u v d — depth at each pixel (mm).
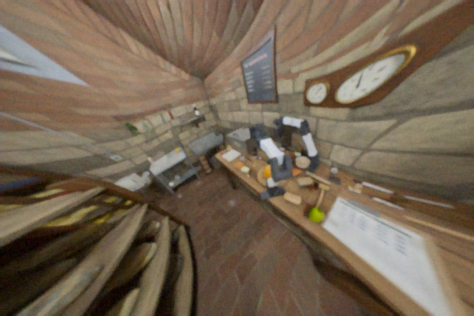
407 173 503
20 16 1002
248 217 1393
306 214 537
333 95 516
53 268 531
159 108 1507
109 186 636
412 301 325
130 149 1456
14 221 481
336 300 709
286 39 559
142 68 1252
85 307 437
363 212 461
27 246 608
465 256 386
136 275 660
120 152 1402
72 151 1231
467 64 366
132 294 575
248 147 1161
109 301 628
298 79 627
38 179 1212
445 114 403
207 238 1208
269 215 1348
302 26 500
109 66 1151
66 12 1039
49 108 1108
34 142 1147
